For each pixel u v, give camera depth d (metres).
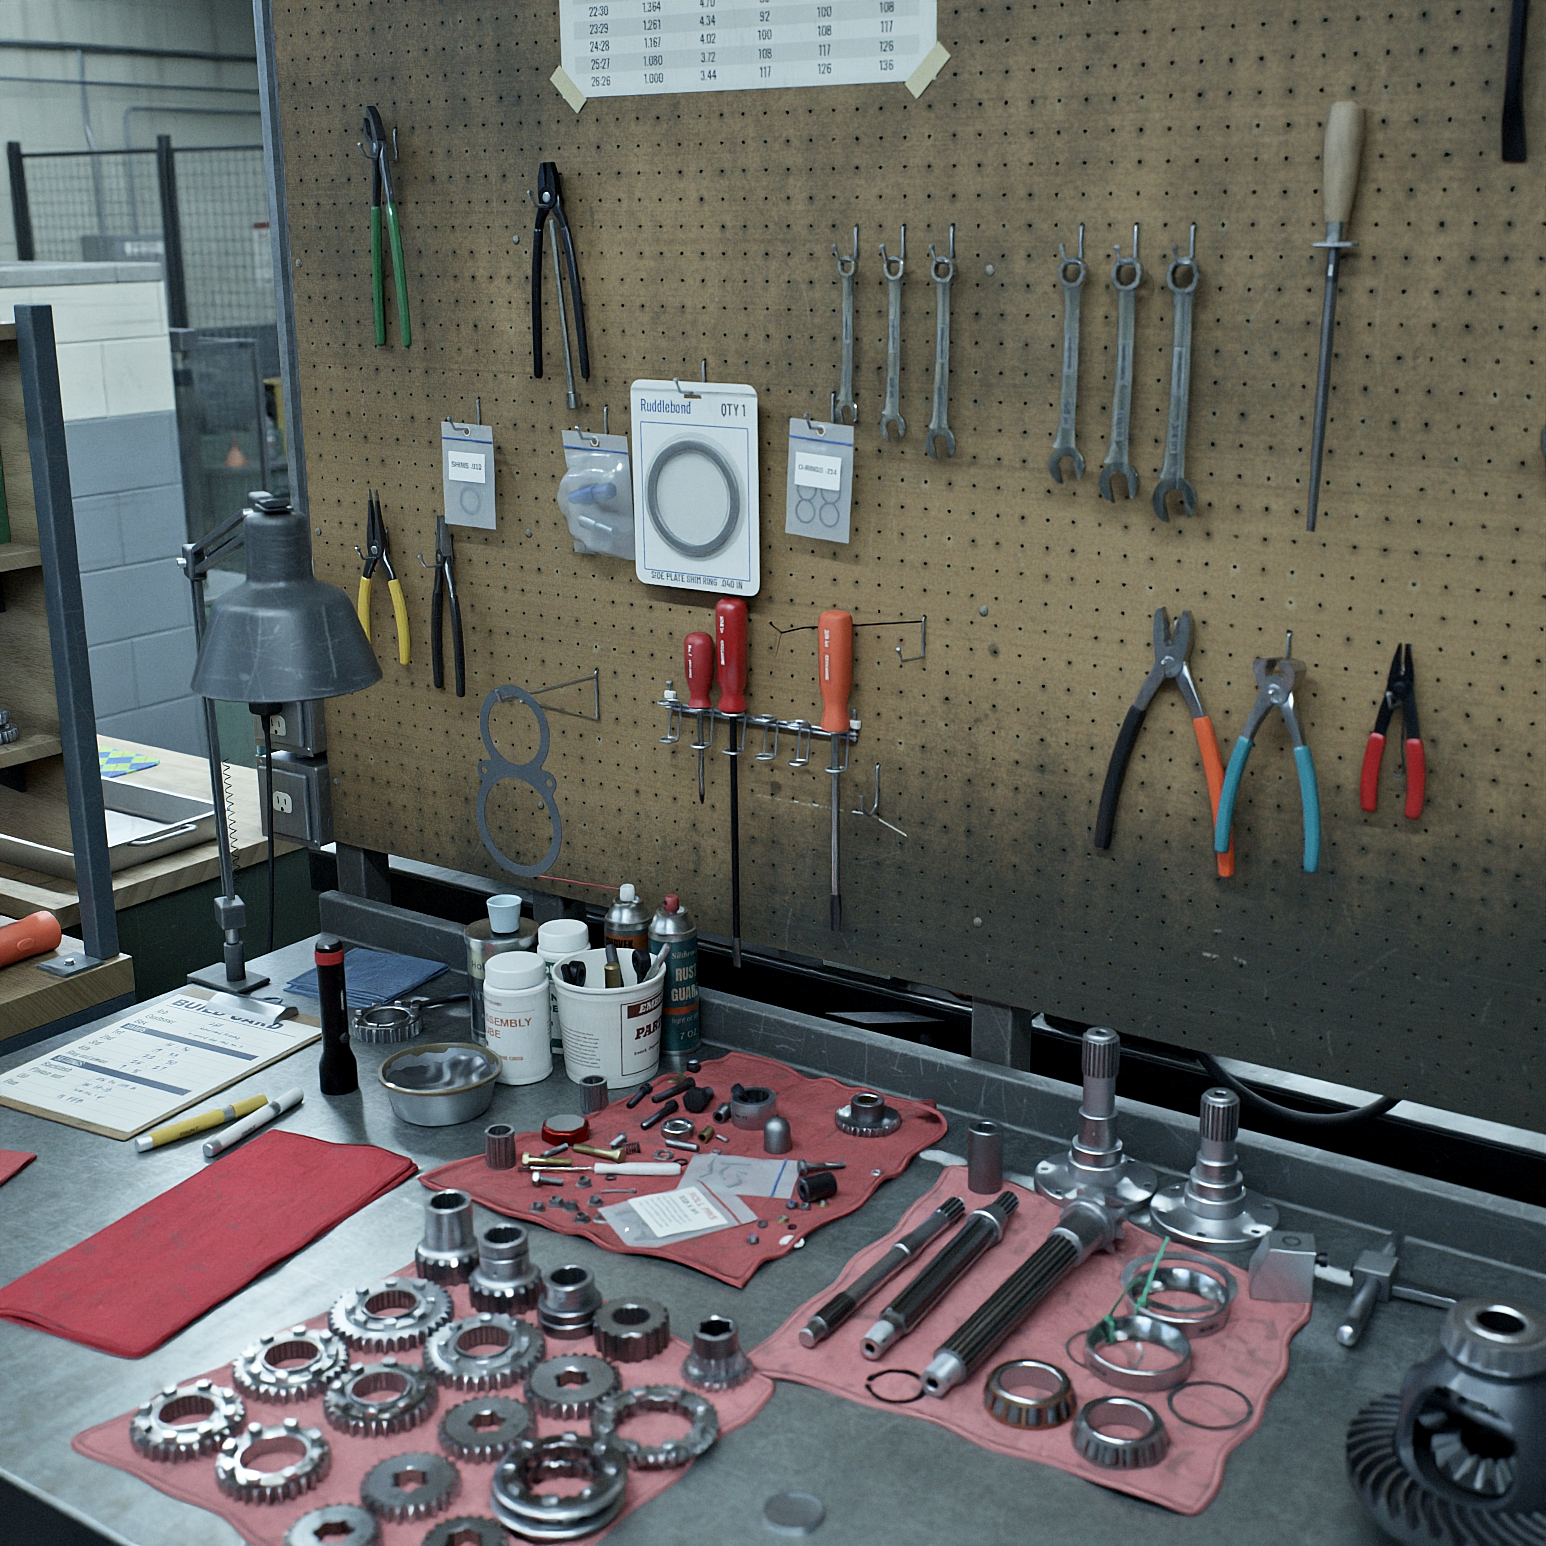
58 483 2.223
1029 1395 1.485
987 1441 1.428
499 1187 1.809
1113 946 1.842
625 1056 2.001
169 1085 2.018
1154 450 1.708
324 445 2.298
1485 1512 1.257
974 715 1.873
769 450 1.939
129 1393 1.501
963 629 1.858
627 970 2.080
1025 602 1.814
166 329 5.513
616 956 2.064
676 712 2.083
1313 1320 1.582
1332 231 1.552
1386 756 1.650
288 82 2.200
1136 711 1.759
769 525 1.960
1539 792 1.585
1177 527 1.712
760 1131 1.913
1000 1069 1.927
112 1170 1.851
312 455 2.313
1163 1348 1.544
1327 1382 1.499
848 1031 2.019
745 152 1.878
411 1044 2.123
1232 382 1.654
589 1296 1.570
